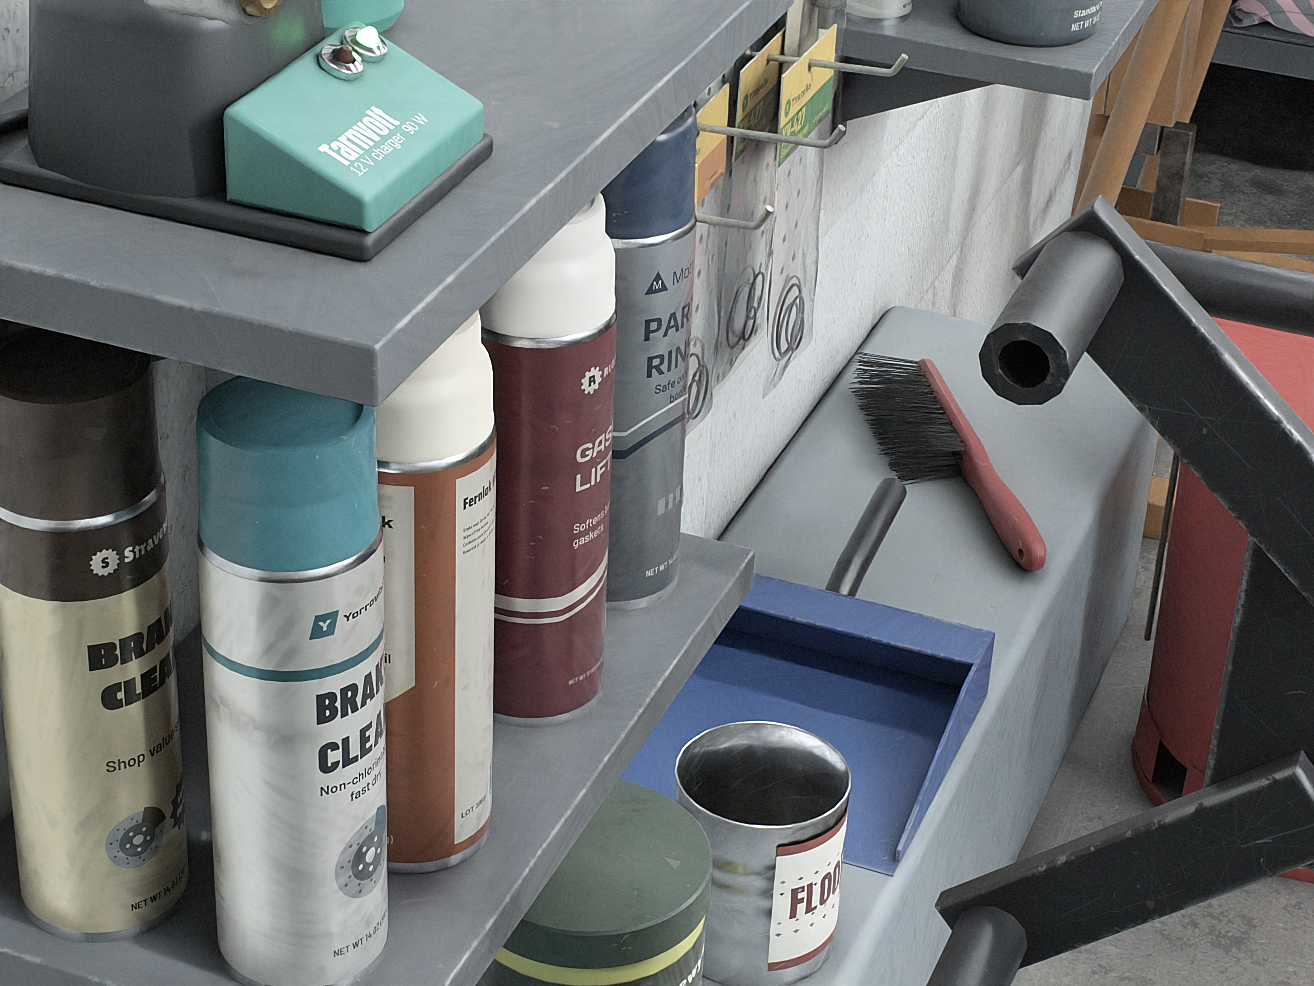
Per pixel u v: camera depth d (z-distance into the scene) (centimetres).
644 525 124.3
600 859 133.5
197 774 114.2
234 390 94.2
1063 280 76.5
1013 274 285.4
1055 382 74.6
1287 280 106.6
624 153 101.1
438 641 103.7
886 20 192.6
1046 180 290.7
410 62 95.1
